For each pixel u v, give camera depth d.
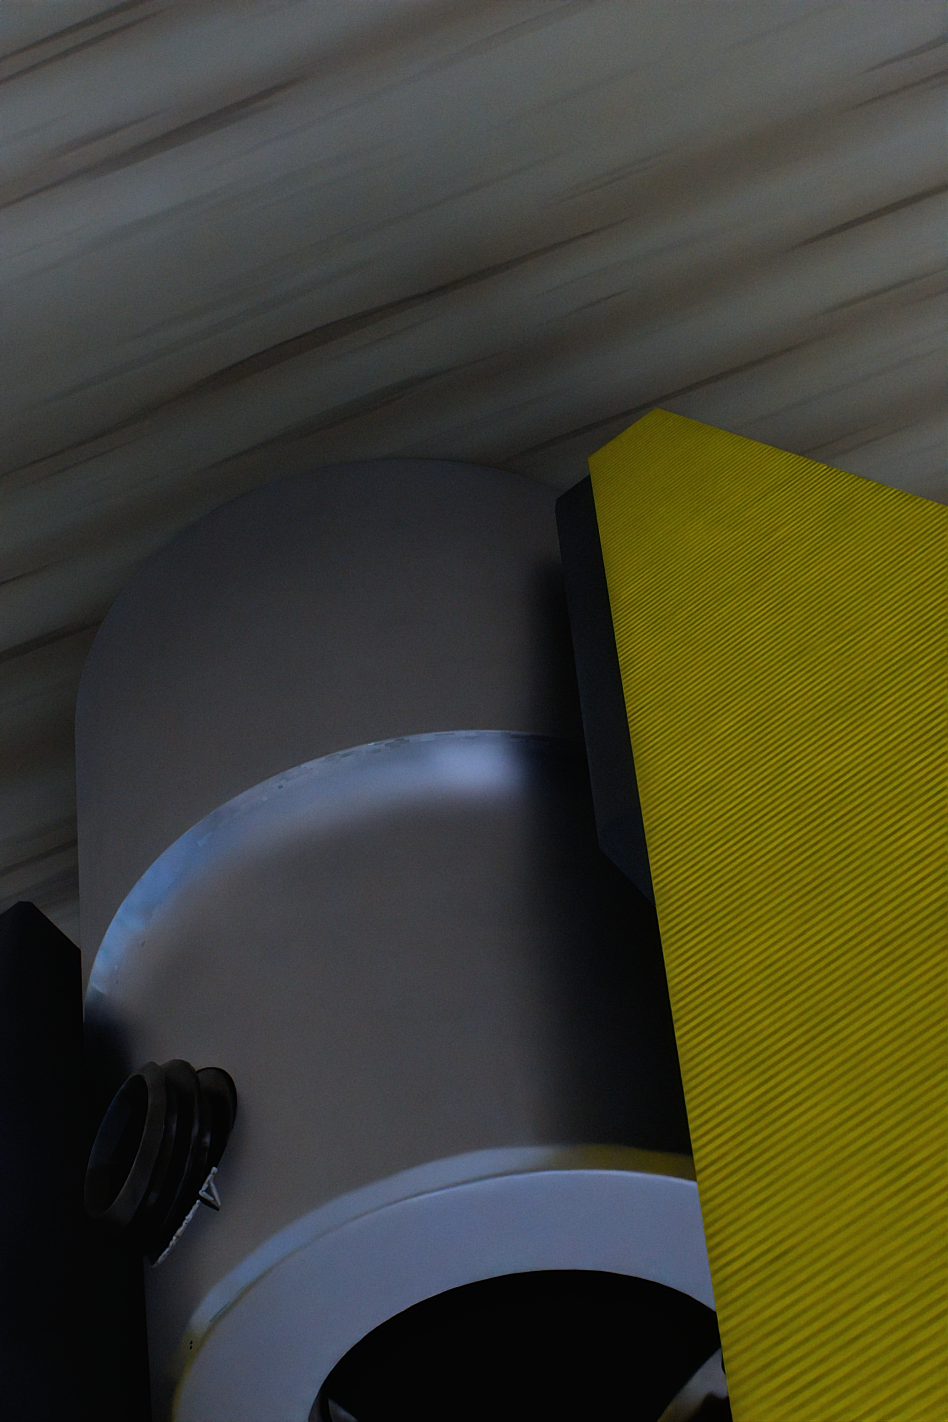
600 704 0.079
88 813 0.099
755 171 0.100
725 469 0.087
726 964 0.057
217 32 0.095
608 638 0.083
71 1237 0.090
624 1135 0.075
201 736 0.093
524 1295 0.091
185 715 0.095
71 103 0.096
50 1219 0.090
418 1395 0.087
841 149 0.100
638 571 0.084
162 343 0.101
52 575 0.106
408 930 0.083
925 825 0.056
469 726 0.089
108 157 0.097
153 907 0.090
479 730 0.089
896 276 0.103
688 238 0.102
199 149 0.098
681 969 0.058
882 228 0.102
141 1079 0.082
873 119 0.100
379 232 0.100
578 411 0.105
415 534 0.099
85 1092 0.098
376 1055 0.078
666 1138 0.075
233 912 0.087
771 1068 0.051
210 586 0.100
